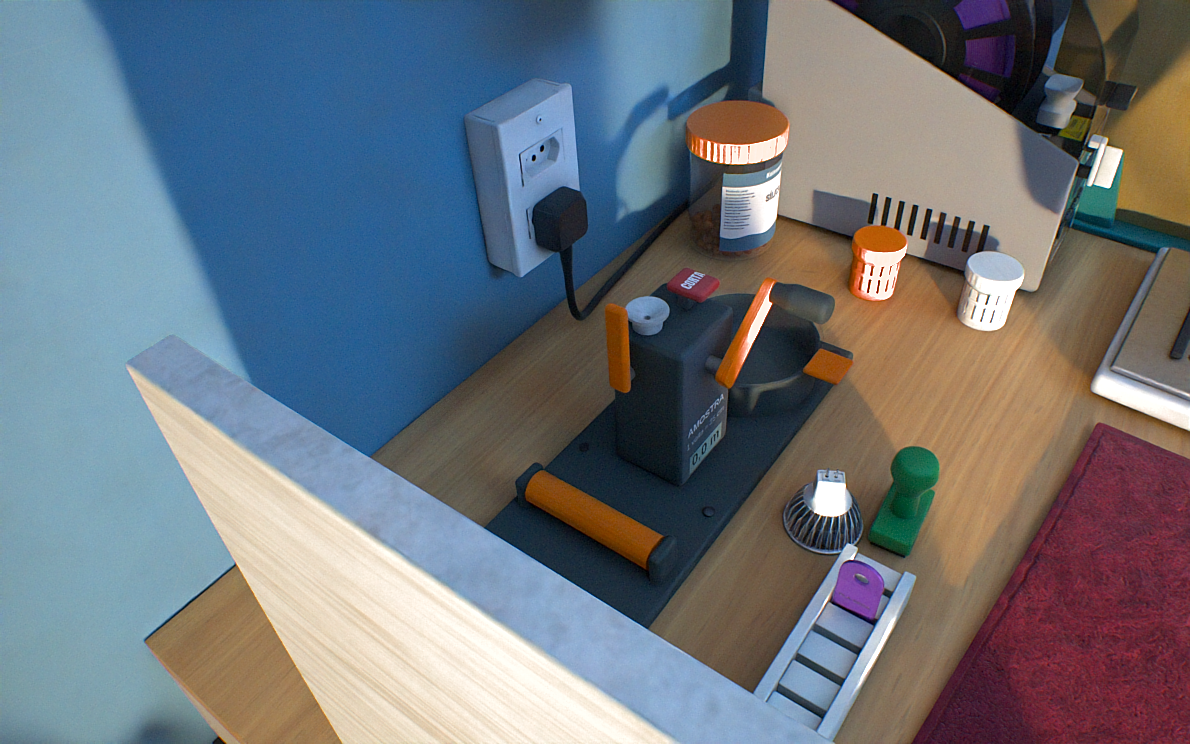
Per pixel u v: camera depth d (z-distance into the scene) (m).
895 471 0.484
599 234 0.732
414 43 0.492
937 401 0.603
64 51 0.341
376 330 0.553
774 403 0.579
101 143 0.367
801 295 0.480
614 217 0.742
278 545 0.160
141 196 0.392
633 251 0.771
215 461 0.153
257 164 0.437
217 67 0.399
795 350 0.634
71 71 0.346
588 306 0.696
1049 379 0.614
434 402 0.629
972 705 0.426
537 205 0.582
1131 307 0.642
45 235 0.361
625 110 0.696
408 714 0.175
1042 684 0.432
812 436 0.583
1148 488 0.526
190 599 0.504
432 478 0.570
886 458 0.564
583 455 0.566
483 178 0.567
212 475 0.161
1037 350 0.639
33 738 0.449
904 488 0.484
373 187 0.507
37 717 0.445
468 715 0.145
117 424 0.423
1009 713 0.421
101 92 0.359
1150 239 0.733
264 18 0.410
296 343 0.502
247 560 0.186
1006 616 0.464
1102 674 0.434
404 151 0.517
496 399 0.627
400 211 0.532
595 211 0.714
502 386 0.638
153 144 0.387
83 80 0.351
